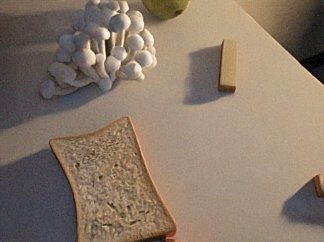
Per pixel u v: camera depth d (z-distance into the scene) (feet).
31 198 0.882
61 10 1.378
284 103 1.103
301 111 1.083
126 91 1.119
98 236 0.779
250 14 3.044
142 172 0.882
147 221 0.802
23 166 0.939
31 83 1.130
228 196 0.898
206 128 1.033
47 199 0.881
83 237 0.777
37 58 1.204
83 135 0.948
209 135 1.018
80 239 0.774
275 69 1.199
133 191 0.847
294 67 1.206
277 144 1.004
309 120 1.062
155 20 1.356
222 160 0.965
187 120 1.051
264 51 1.256
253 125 1.045
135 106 1.080
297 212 0.877
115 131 0.962
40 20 1.335
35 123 1.030
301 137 1.021
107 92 1.114
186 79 1.160
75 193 0.841
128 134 0.955
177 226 0.845
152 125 1.036
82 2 1.416
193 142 1.001
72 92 1.110
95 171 0.879
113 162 0.898
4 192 0.891
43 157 0.958
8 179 0.914
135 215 0.812
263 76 1.176
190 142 1.000
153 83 1.144
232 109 1.082
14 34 1.279
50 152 0.968
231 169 0.948
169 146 0.990
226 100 1.105
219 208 0.877
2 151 0.967
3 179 0.914
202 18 1.371
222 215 0.866
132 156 0.911
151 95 1.111
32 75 1.152
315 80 1.169
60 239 0.820
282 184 0.924
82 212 0.813
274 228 0.850
